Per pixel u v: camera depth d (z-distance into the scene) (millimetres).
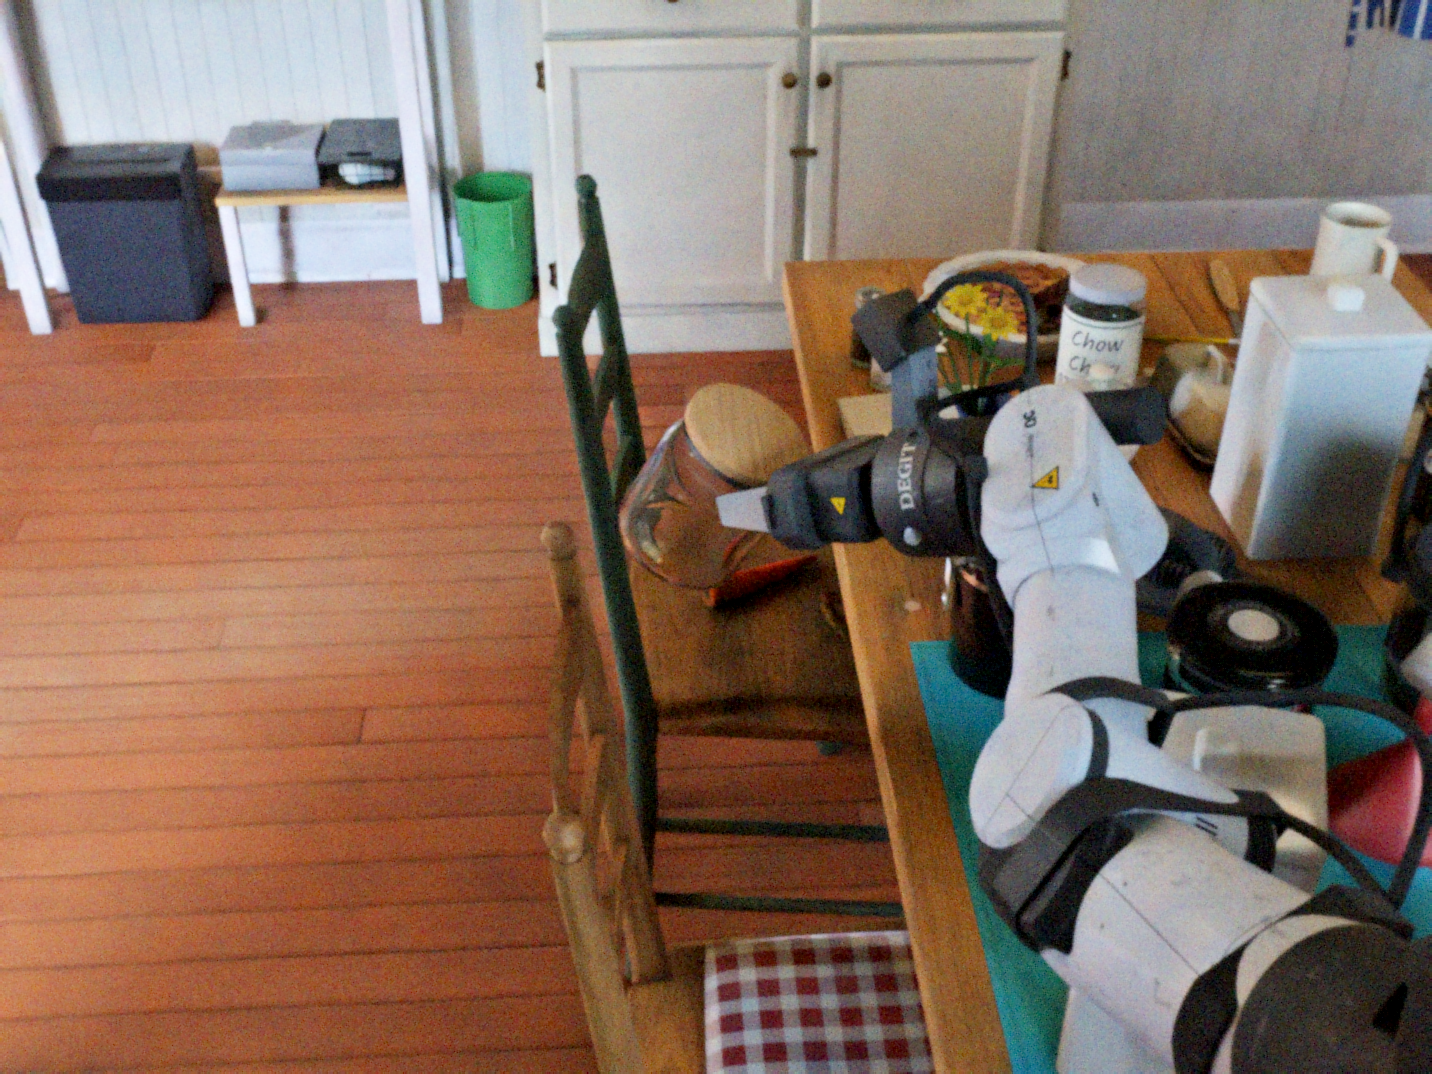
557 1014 2086
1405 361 1466
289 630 2736
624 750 2492
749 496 1111
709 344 3521
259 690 2610
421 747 2499
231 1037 2058
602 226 1887
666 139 3249
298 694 2602
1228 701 808
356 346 3556
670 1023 1517
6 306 3716
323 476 3128
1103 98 3698
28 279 3530
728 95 3206
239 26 3505
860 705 1885
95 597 2813
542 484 3103
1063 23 3157
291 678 2633
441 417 3308
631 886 1496
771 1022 1479
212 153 3660
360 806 2395
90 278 3571
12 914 2225
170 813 2384
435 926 2206
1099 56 3644
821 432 1781
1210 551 1420
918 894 1231
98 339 3585
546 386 3411
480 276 3656
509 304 3696
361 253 3799
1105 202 3842
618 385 1993
